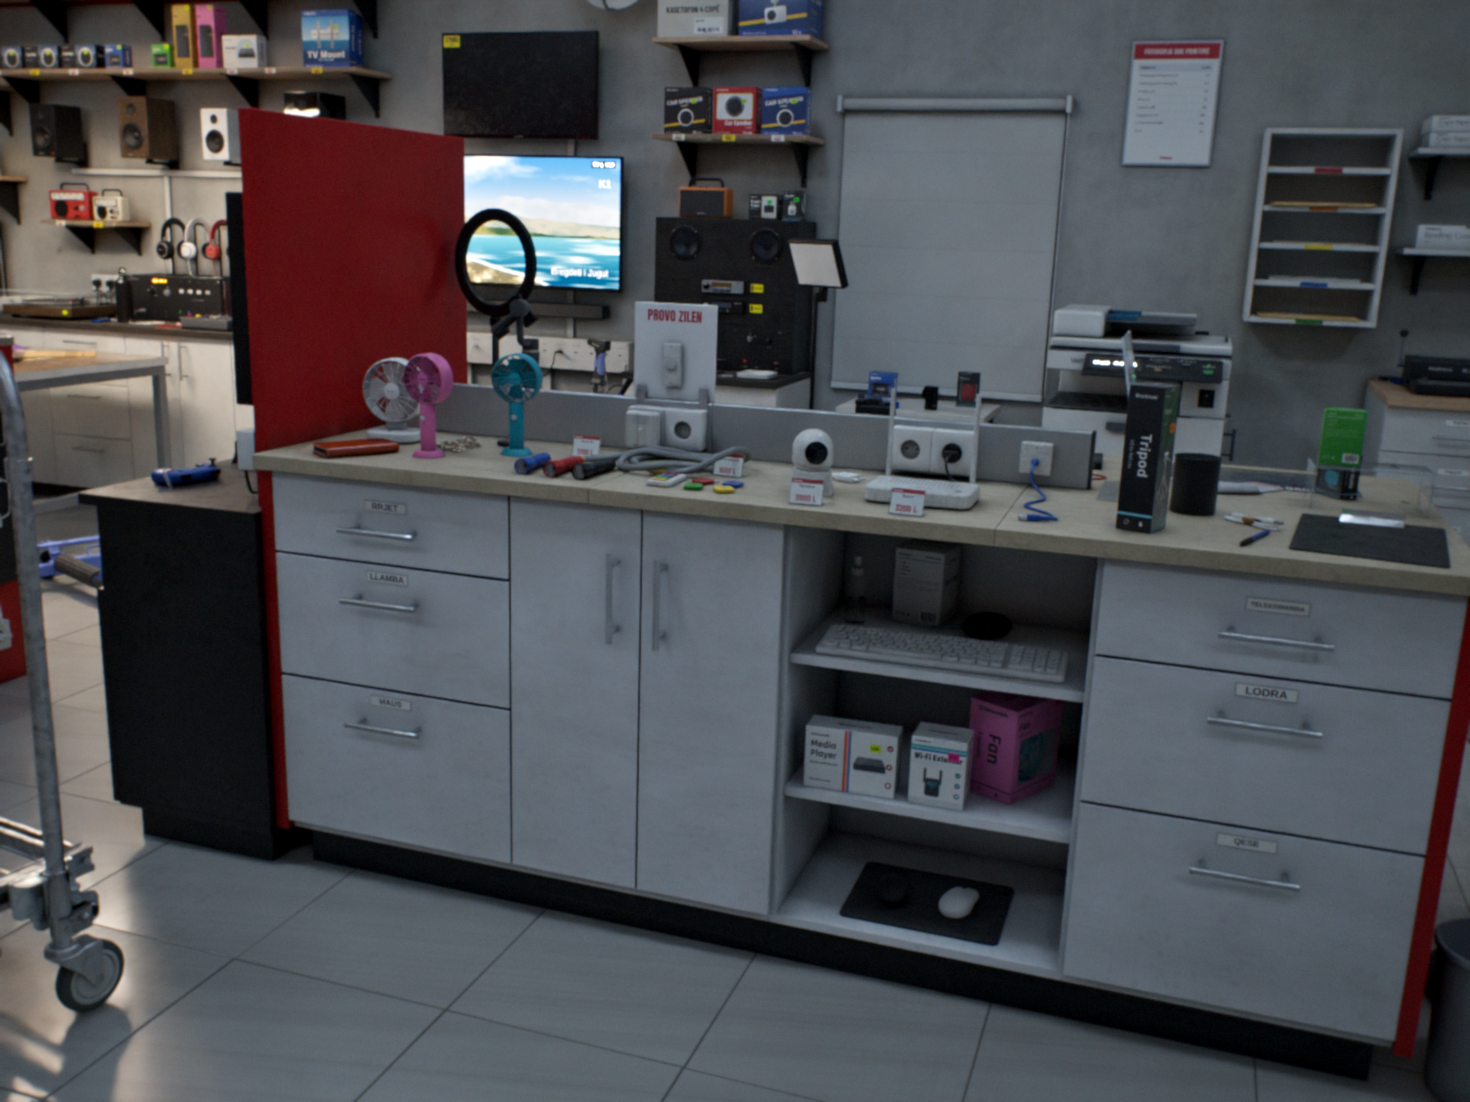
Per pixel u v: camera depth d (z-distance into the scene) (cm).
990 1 506.8
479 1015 236.9
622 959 256.4
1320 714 211.4
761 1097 217.0
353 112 605.0
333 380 289.0
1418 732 207.1
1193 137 492.5
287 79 612.5
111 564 283.8
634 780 255.2
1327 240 484.8
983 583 267.8
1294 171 463.8
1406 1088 224.7
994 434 260.4
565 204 569.3
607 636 245.6
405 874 284.2
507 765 264.1
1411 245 477.8
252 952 254.6
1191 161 494.4
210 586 276.3
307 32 580.5
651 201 567.5
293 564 270.9
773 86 540.4
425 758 270.3
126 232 649.7
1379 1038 220.8
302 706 277.8
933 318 537.2
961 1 510.2
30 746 348.0
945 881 267.7
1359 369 491.7
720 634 242.8
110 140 651.5
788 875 259.6
